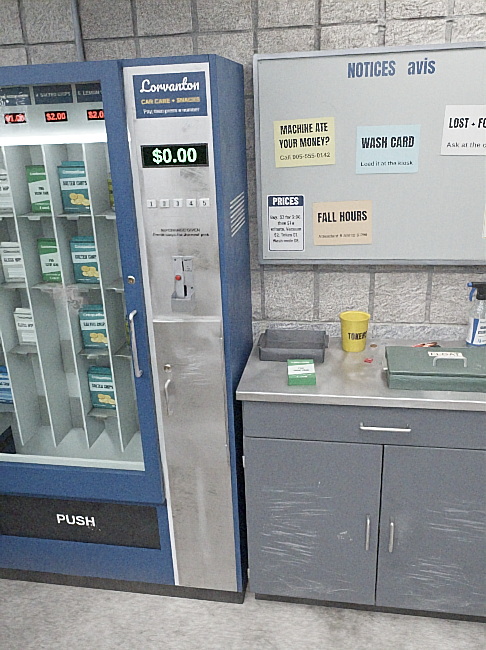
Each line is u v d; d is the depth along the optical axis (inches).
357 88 72.78
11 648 78.90
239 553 81.02
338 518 74.79
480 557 73.22
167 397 71.55
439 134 73.05
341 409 69.23
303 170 77.39
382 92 72.46
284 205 79.42
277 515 76.25
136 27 76.21
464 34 69.85
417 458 69.81
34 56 79.13
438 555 74.18
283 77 73.79
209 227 65.30
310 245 80.78
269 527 77.15
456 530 72.43
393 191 76.39
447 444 68.49
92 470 79.22
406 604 77.80
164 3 74.24
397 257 79.33
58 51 78.37
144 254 67.84
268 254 82.25
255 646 77.64
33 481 81.23
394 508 72.83
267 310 86.64
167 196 64.86
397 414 68.22
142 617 82.86
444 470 69.77
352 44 72.09
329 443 71.13
